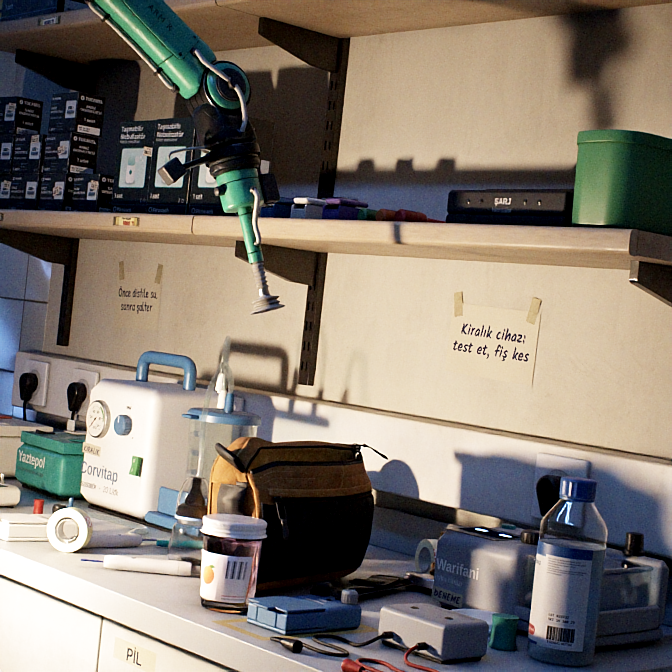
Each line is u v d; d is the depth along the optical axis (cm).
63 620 181.2
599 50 200.9
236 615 162.4
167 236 241.9
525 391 206.3
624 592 173.6
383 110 232.3
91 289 291.9
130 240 275.2
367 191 233.7
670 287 176.4
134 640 169.6
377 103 233.5
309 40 234.7
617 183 166.2
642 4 193.2
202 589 164.1
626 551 173.4
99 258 290.5
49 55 288.7
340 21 225.4
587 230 166.7
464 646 150.7
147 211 243.4
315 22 228.2
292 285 245.8
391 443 216.0
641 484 182.6
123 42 264.9
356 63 237.9
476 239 179.2
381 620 155.6
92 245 292.8
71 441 238.3
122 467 223.1
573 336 200.7
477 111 217.1
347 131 238.3
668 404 188.4
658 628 170.9
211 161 182.6
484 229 178.4
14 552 186.0
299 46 233.4
